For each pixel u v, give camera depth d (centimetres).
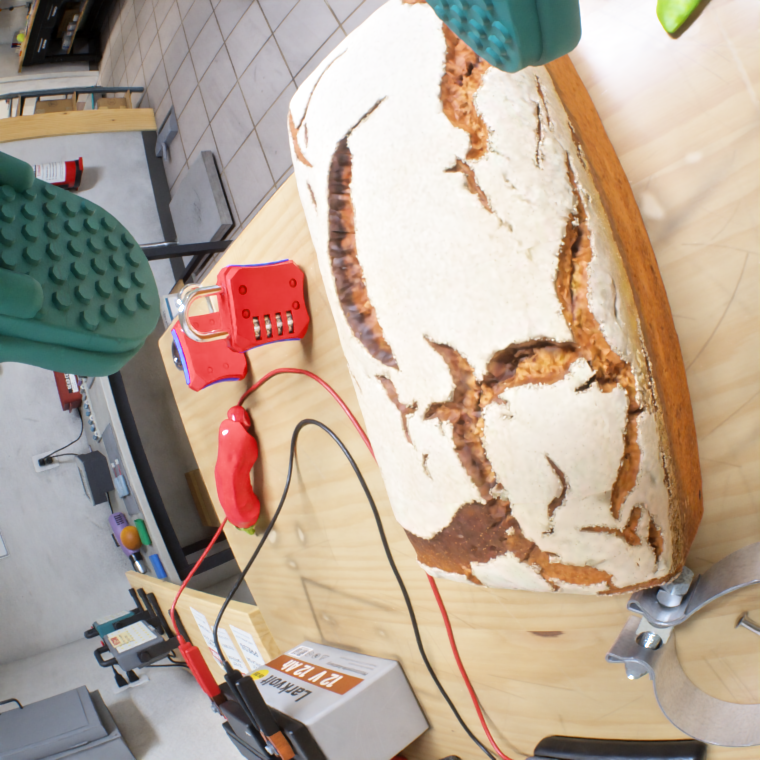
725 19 11.1
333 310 19.9
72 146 213.9
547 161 12.3
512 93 12.3
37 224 5.3
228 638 65.1
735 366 15.4
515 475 14.0
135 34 266.5
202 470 53.5
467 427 15.6
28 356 5.0
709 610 17.1
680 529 13.9
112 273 6.4
